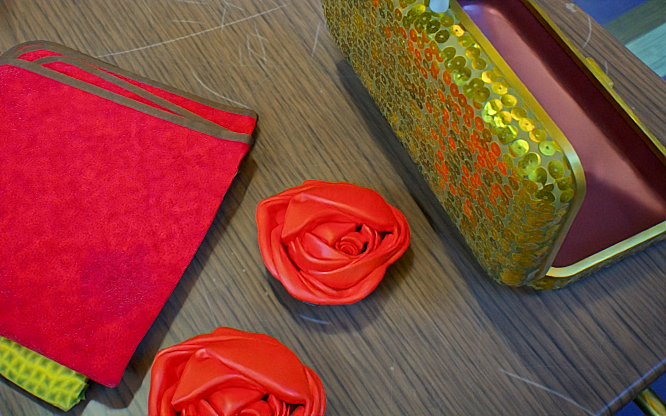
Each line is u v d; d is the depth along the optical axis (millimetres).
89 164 423
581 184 302
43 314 367
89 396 366
